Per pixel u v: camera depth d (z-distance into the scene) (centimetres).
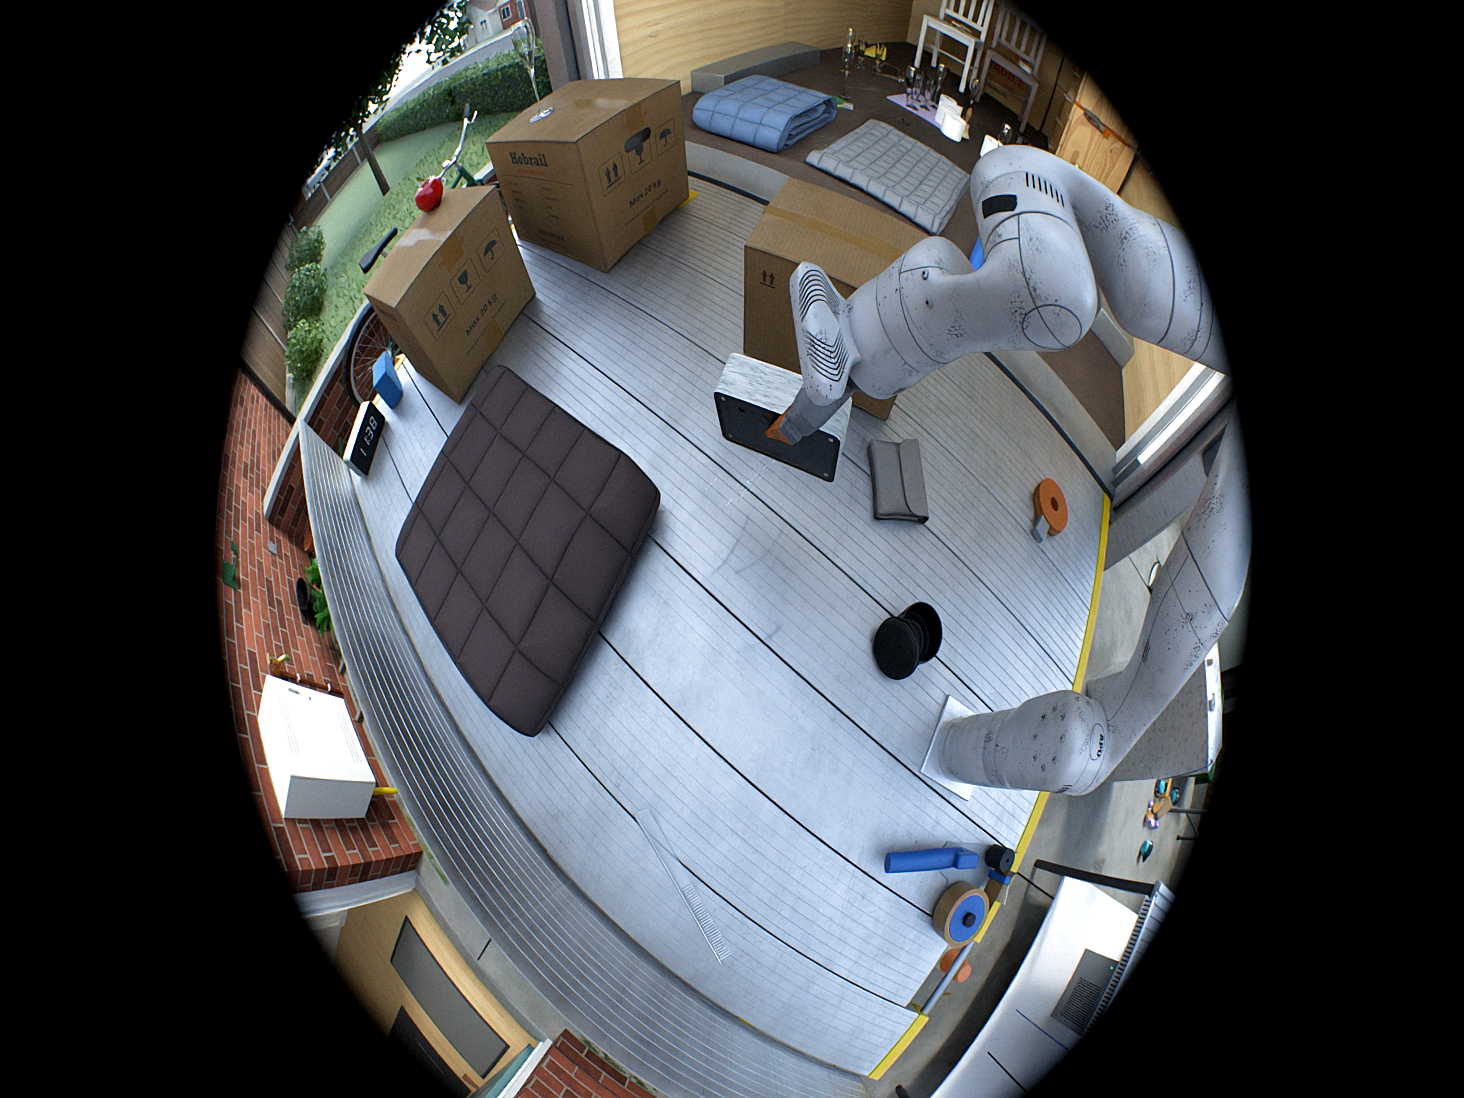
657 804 57.1
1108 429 76.2
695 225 91.2
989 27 121.3
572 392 76.9
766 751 59.3
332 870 61.7
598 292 84.9
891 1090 89.0
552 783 57.5
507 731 59.6
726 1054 36.2
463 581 54.4
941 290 18.7
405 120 434.6
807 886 53.1
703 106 100.5
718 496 70.2
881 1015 44.5
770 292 62.6
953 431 73.9
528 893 41.9
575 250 85.9
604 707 61.0
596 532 57.5
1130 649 141.9
